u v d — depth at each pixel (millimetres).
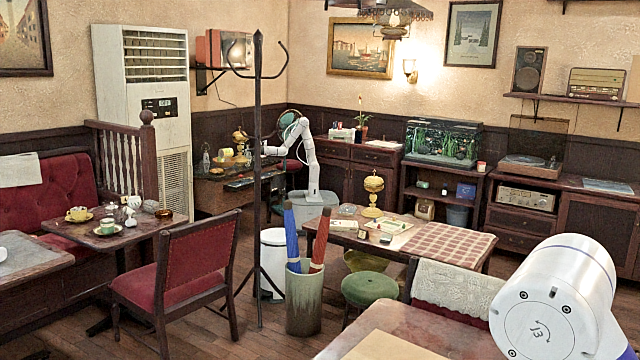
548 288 534
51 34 3024
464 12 4069
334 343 1653
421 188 4466
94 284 2966
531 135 3978
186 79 3618
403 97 4537
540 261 608
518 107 4006
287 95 5259
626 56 3532
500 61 4008
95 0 3229
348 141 4528
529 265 608
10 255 2210
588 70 3444
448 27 4159
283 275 3107
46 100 3070
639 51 3484
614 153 3693
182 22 3882
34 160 2977
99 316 2888
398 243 2757
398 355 1595
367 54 4630
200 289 2543
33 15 2902
